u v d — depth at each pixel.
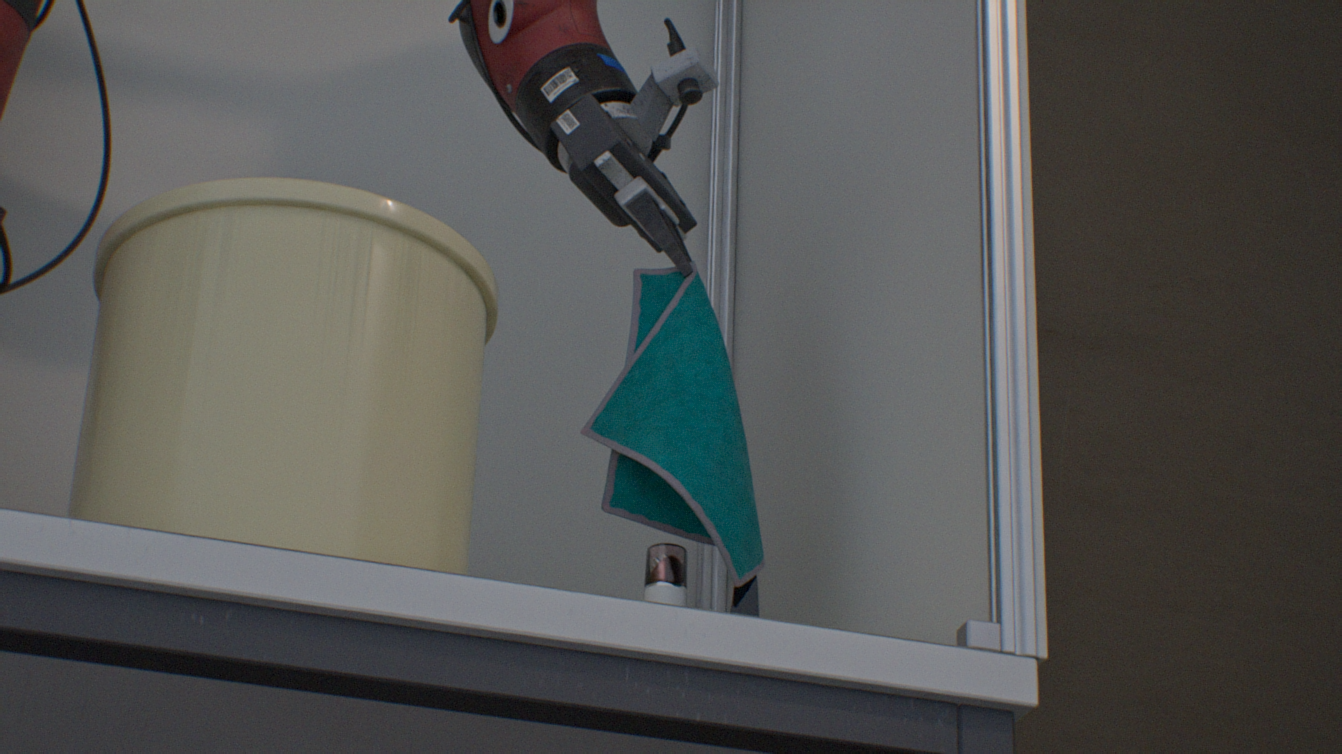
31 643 1.310
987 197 1.572
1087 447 2.540
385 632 1.349
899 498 1.700
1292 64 2.845
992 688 1.420
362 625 1.347
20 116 2.094
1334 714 2.497
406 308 1.607
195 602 1.328
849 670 1.401
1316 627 2.534
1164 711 2.438
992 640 1.434
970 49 1.707
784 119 2.120
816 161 2.011
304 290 1.579
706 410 1.712
